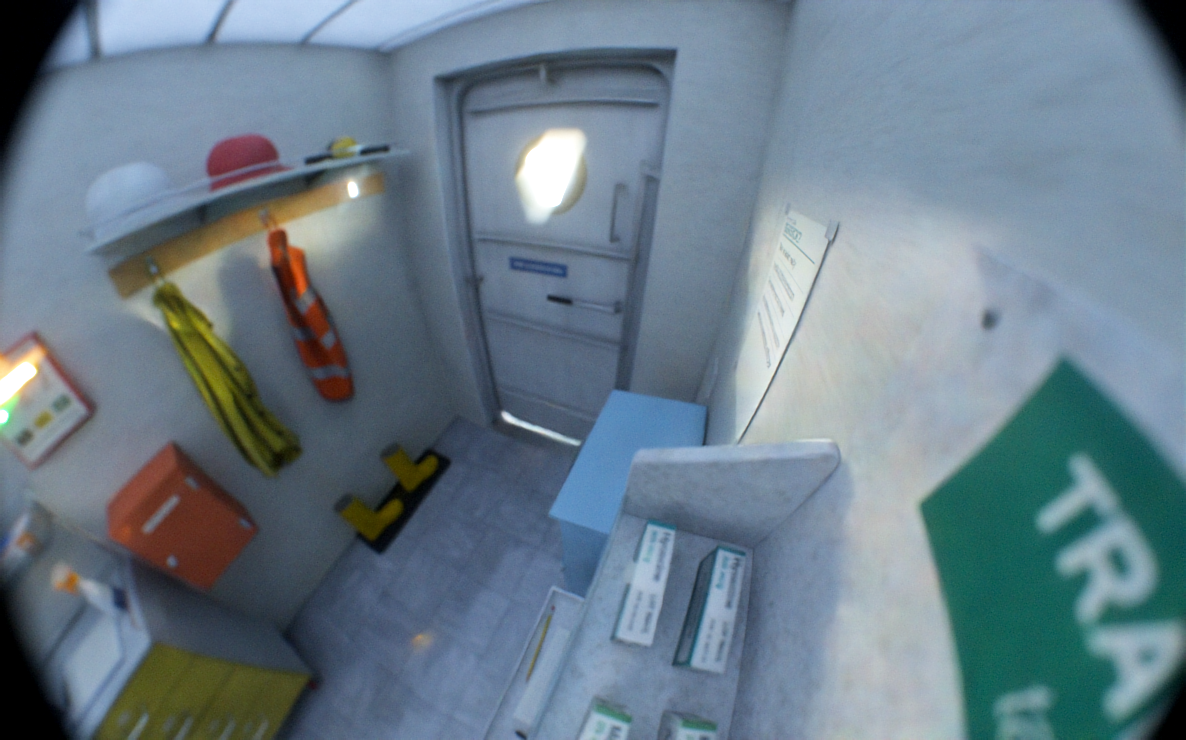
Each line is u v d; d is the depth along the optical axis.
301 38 0.375
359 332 1.122
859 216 0.170
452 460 1.739
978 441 0.056
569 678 0.135
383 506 1.412
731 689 0.130
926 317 0.098
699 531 0.217
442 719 0.713
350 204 0.877
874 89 0.133
